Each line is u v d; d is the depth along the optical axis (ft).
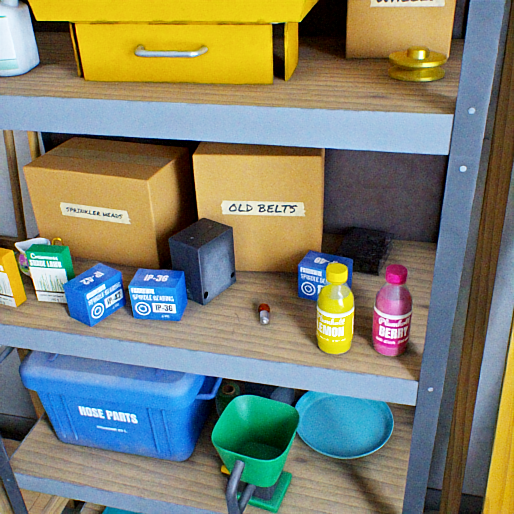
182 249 3.715
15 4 3.161
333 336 3.317
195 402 4.486
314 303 3.832
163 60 2.973
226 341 3.529
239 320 3.701
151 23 2.892
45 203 4.246
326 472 4.461
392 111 2.520
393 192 4.320
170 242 3.755
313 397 5.069
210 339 3.549
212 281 3.839
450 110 2.509
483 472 5.754
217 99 2.746
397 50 3.273
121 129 2.843
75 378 4.223
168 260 4.305
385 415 4.867
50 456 4.666
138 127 2.816
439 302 2.900
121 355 3.617
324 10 3.811
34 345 3.756
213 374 3.514
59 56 3.619
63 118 2.887
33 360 4.370
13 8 3.129
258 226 3.985
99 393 4.212
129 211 4.038
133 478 4.465
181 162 4.282
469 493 5.939
